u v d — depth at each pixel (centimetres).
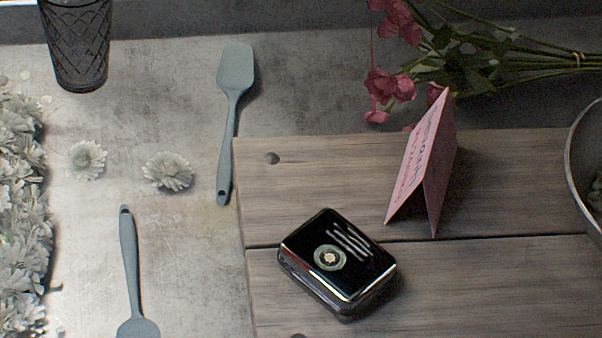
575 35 156.4
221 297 131.3
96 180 139.3
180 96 147.0
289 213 131.8
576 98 150.3
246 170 134.6
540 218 134.6
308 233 126.4
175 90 147.5
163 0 148.3
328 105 147.5
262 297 125.4
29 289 127.5
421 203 134.3
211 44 152.1
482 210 134.5
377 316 125.4
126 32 151.2
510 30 147.2
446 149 134.6
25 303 126.9
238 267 133.6
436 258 130.2
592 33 156.7
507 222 133.9
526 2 155.7
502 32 147.9
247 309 130.6
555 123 147.8
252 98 147.5
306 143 137.6
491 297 128.0
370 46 153.4
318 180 134.8
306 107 147.2
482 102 149.1
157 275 132.5
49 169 139.8
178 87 147.8
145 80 148.2
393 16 137.5
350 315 123.4
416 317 125.8
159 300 130.7
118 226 135.8
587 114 133.3
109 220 136.2
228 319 129.8
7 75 147.5
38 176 139.1
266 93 148.1
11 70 147.9
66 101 145.6
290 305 125.2
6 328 123.9
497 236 133.1
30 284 127.9
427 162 127.4
